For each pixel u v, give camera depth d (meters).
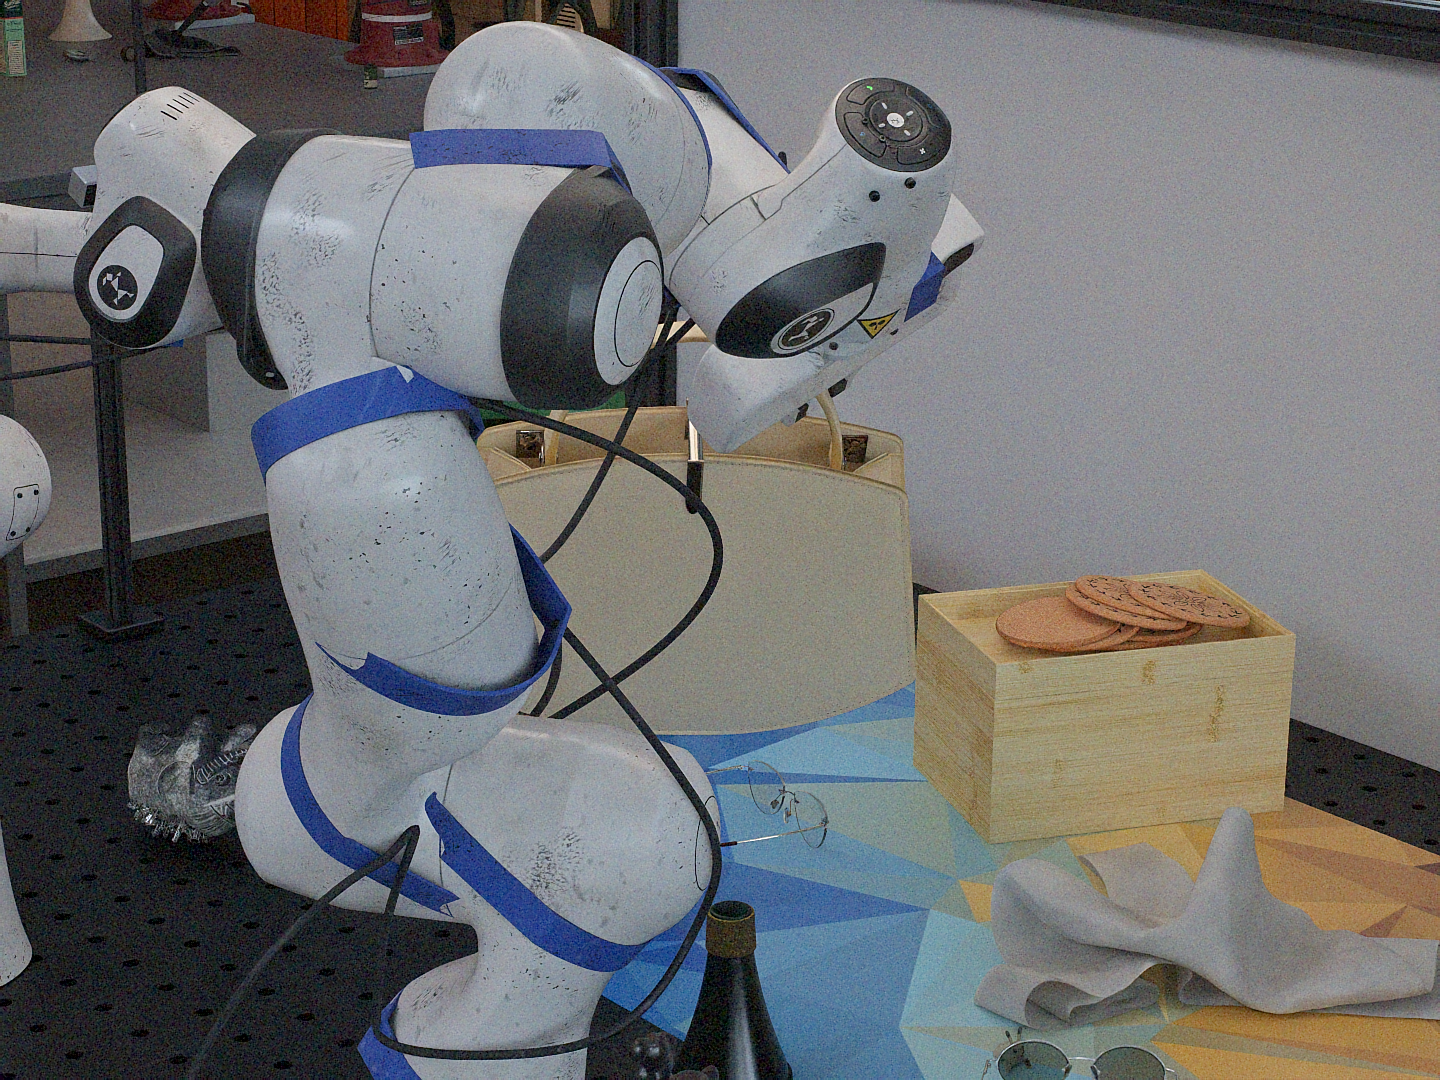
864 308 1.777
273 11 10.298
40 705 2.676
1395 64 2.444
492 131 1.390
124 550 2.835
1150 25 2.635
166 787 2.367
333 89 5.747
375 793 1.494
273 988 2.146
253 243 1.380
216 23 6.496
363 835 1.529
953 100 2.837
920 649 2.509
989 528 2.911
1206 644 2.397
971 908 2.281
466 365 1.358
